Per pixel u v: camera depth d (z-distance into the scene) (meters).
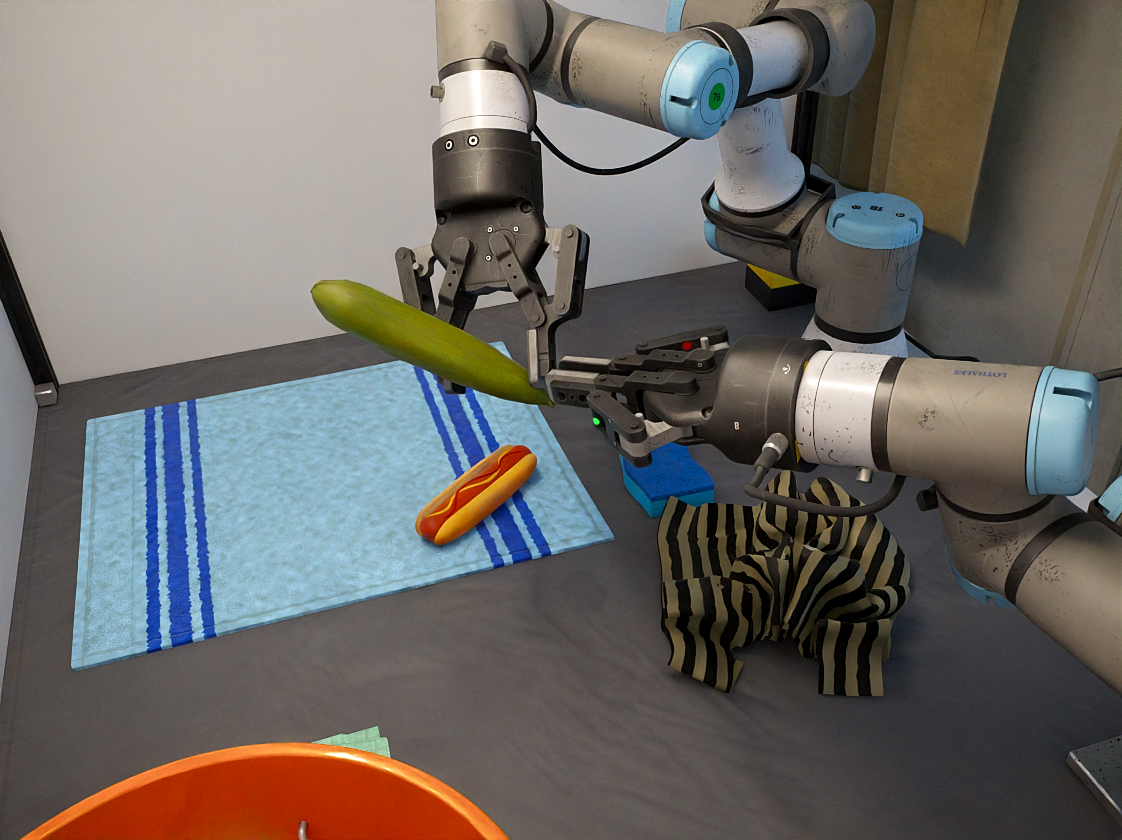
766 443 0.562
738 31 0.788
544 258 1.308
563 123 1.216
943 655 0.857
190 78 1.063
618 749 0.790
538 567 0.947
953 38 1.327
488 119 0.700
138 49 1.034
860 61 0.866
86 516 1.011
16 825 0.753
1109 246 1.349
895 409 0.537
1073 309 1.451
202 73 1.064
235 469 1.064
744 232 1.077
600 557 0.956
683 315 1.296
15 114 1.033
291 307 1.237
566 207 1.278
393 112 1.147
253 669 0.860
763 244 1.081
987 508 0.545
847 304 1.044
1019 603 0.563
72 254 1.124
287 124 1.118
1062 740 0.790
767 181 1.036
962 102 1.354
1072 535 0.546
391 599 0.920
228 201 1.144
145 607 0.913
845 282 1.033
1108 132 1.344
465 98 0.702
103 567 0.955
